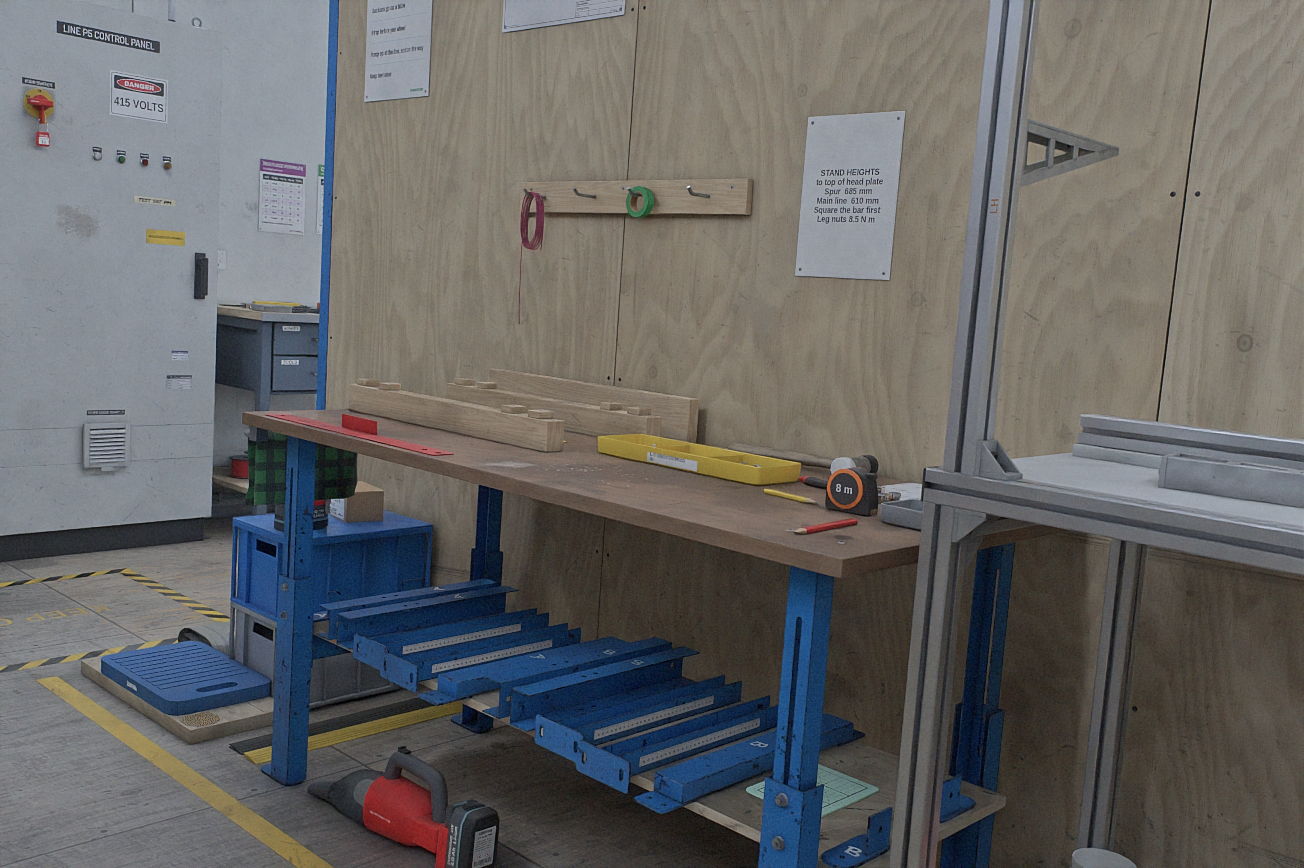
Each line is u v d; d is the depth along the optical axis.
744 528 1.616
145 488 4.445
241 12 4.920
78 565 4.200
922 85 2.138
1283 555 1.146
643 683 2.308
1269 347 1.762
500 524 2.872
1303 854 1.759
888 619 2.226
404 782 2.335
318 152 5.240
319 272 5.318
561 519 2.845
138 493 4.429
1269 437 1.479
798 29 2.319
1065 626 1.991
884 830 1.692
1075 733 1.986
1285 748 1.769
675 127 2.548
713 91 2.472
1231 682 1.816
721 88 2.457
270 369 4.550
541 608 2.907
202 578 4.135
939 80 2.114
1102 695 1.828
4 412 4.072
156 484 4.473
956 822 1.812
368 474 3.405
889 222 2.191
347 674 3.041
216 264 4.525
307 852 2.261
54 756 2.619
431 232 3.158
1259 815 1.797
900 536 1.638
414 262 3.215
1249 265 1.777
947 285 2.117
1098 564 1.948
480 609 2.710
